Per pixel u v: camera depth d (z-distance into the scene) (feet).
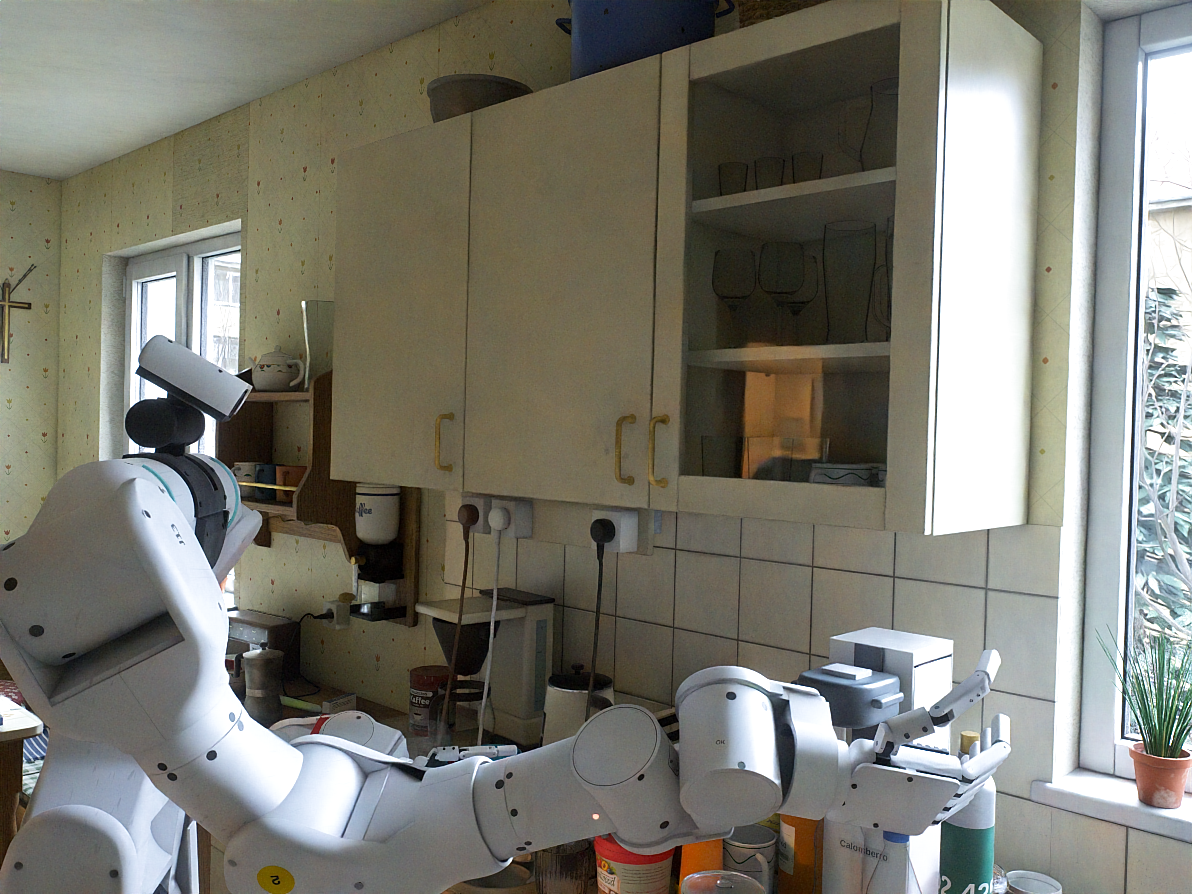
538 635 6.695
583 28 5.565
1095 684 4.950
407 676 8.285
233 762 2.612
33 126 11.204
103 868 2.945
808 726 2.549
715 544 6.117
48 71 9.410
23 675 2.404
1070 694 4.903
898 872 4.309
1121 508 4.876
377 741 4.663
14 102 10.365
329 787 2.732
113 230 12.498
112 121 10.937
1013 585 4.891
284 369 9.054
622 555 6.635
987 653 2.598
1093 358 4.967
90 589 2.424
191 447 11.718
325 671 9.133
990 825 3.861
